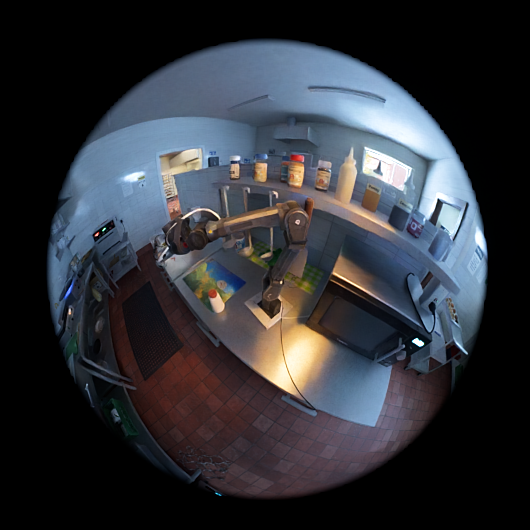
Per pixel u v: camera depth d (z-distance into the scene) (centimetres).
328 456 32.1
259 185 46.0
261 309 58.9
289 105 144.0
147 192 184.8
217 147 262.4
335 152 242.8
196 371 100.0
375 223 28.4
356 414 23.4
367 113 81.4
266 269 79.9
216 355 116.8
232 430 60.9
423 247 23.6
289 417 73.8
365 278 36.1
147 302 147.7
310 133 198.7
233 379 100.6
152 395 64.0
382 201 41.5
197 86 52.0
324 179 43.4
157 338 114.6
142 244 225.7
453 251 49.9
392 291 31.9
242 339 49.4
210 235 33.2
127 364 75.4
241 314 57.8
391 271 39.7
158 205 223.9
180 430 46.6
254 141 339.2
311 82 56.9
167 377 86.1
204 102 105.6
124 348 88.0
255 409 80.0
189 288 65.5
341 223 61.6
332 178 51.7
